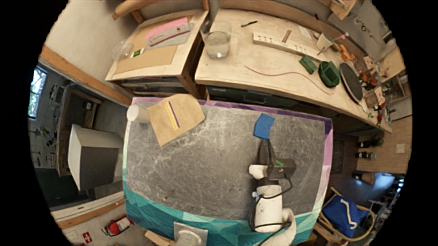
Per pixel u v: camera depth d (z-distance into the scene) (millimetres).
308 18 430
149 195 430
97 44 345
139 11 508
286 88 415
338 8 183
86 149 567
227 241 366
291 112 478
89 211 274
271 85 420
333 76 351
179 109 499
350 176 1002
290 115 475
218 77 436
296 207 382
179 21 444
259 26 500
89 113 1299
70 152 493
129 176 451
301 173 418
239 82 427
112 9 293
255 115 483
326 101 396
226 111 492
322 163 416
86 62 316
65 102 610
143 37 545
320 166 414
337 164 1091
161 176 449
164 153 469
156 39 470
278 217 193
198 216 406
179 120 487
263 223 192
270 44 442
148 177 449
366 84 350
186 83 552
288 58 446
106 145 874
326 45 393
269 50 457
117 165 1070
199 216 406
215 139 472
